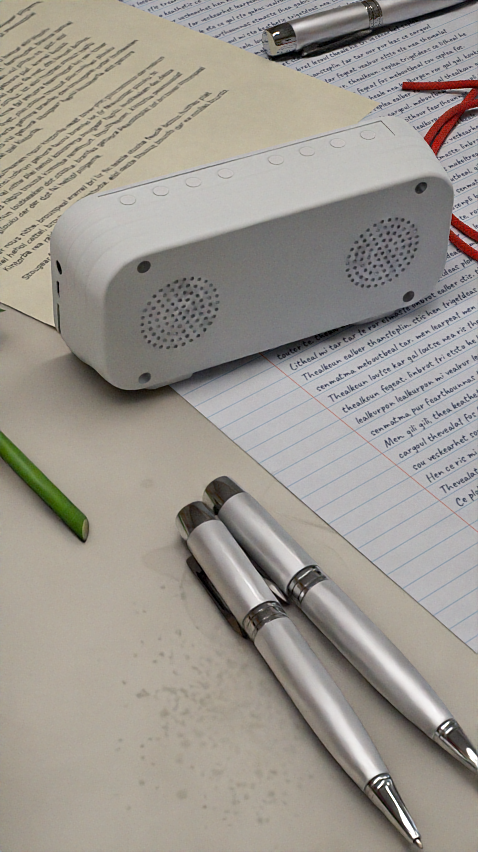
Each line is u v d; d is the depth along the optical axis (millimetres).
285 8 894
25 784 558
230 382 694
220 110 827
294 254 674
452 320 724
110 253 642
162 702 583
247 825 550
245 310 681
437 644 603
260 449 668
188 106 828
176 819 551
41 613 608
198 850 543
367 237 687
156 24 878
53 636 601
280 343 701
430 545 635
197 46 864
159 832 547
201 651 598
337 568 627
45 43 863
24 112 821
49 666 592
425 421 681
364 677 588
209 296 669
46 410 680
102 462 661
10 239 753
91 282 646
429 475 660
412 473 661
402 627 608
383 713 582
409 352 710
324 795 558
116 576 621
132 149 802
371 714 582
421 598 617
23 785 558
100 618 607
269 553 614
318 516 644
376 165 681
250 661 596
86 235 649
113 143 805
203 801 556
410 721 580
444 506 649
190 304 666
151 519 641
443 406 687
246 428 676
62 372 696
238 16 887
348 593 619
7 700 581
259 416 680
